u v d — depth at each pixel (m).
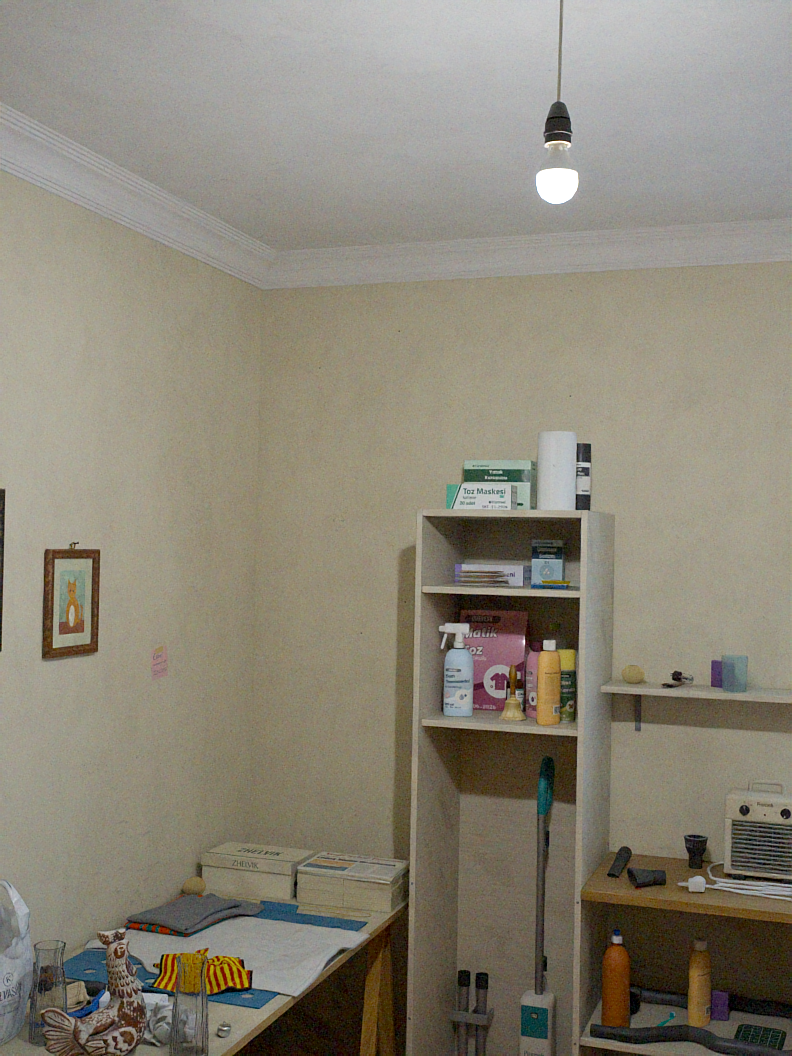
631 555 3.848
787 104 2.693
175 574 3.754
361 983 4.113
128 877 3.526
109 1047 2.529
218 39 2.405
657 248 3.805
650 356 3.841
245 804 4.224
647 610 3.828
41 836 3.135
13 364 3.002
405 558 4.093
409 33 2.358
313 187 3.396
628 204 3.503
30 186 3.055
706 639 3.767
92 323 3.318
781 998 3.659
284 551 4.238
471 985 3.971
